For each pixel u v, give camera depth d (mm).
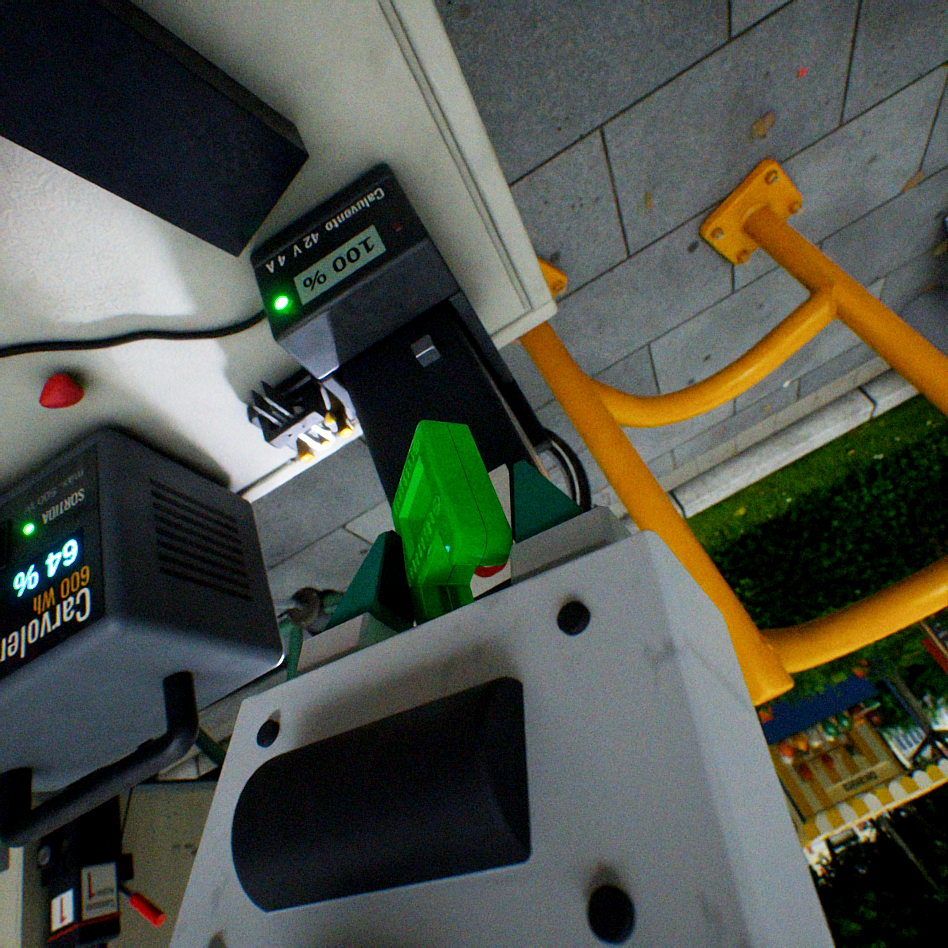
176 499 507
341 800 100
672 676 91
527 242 513
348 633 159
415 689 122
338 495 1962
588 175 1363
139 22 289
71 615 402
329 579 2378
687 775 81
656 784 83
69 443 496
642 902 76
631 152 1358
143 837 1656
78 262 388
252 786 116
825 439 2879
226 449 569
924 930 14715
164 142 319
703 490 2904
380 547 181
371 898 99
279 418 507
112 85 292
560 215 1421
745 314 2028
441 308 405
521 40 1085
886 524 3200
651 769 84
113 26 275
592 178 1374
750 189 1541
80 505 445
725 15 1191
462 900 90
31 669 398
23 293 390
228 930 114
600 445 1234
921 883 15836
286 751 135
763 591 3327
